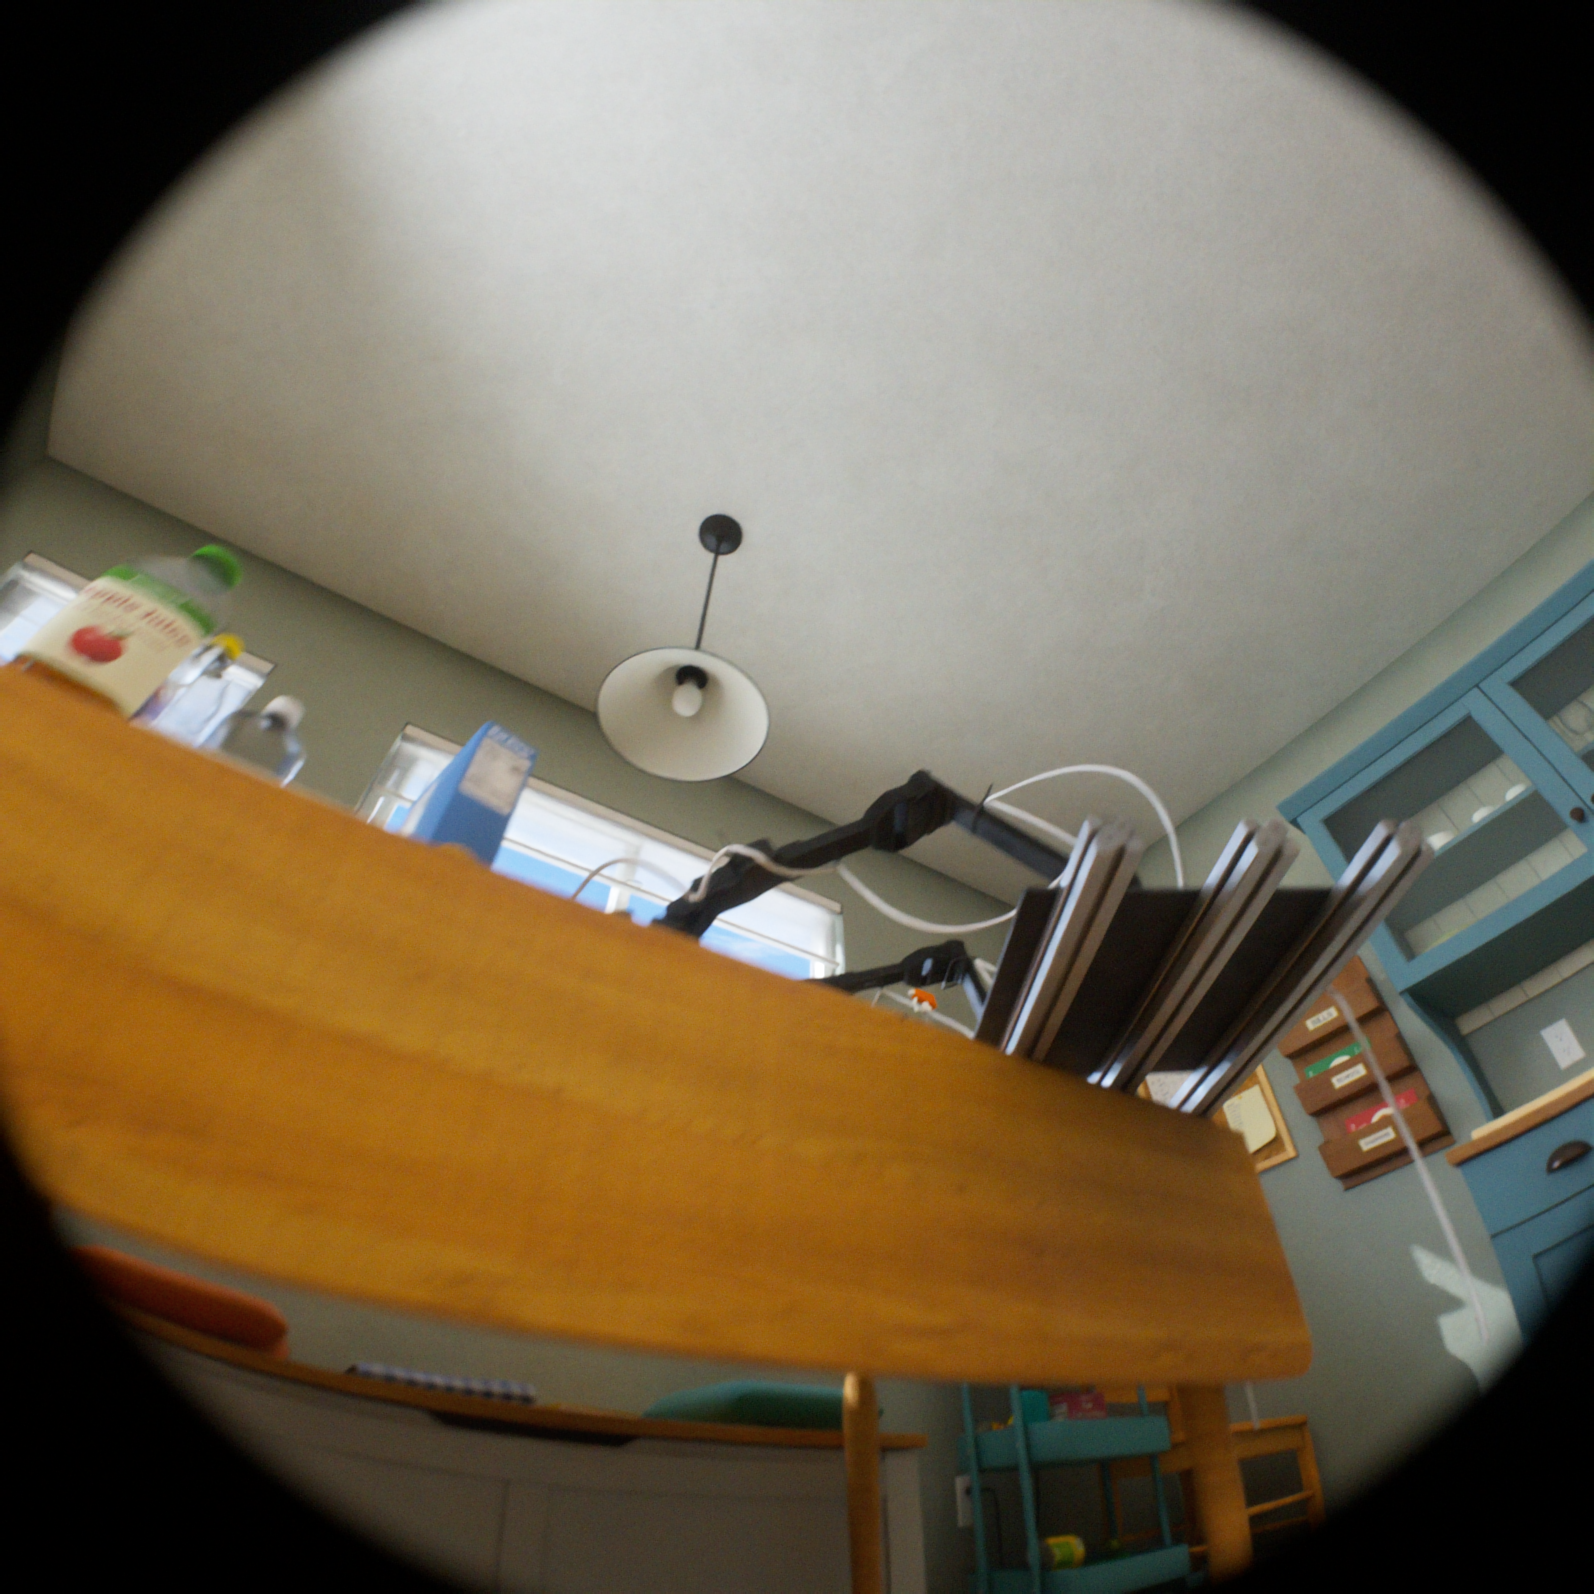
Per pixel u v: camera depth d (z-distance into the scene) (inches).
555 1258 17.36
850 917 106.67
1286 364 73.67
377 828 23.06
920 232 66.26
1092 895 26.26
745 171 62.62
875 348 73.31
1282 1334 29.82
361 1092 17.21
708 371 74.48
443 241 65.12
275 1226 14.45
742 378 75.03
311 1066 16.90
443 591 90.25
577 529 85.52
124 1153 13.48
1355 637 96.45
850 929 105.10
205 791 19.28
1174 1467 62.34
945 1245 23.82
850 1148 24.23
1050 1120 30.43
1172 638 96.60
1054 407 77.27
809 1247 21.24
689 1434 42.03
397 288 67.60
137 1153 13.64
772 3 53.56
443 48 53.84
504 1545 33.22
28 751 16.76
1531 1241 48.94
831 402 76.82
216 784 19.59
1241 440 79.30
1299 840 101.06
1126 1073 35.47
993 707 103.71
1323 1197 79.14
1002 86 58.06
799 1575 39.72
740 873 40.47
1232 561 89.22
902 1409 66.28
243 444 76.70
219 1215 13.93
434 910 21.27
